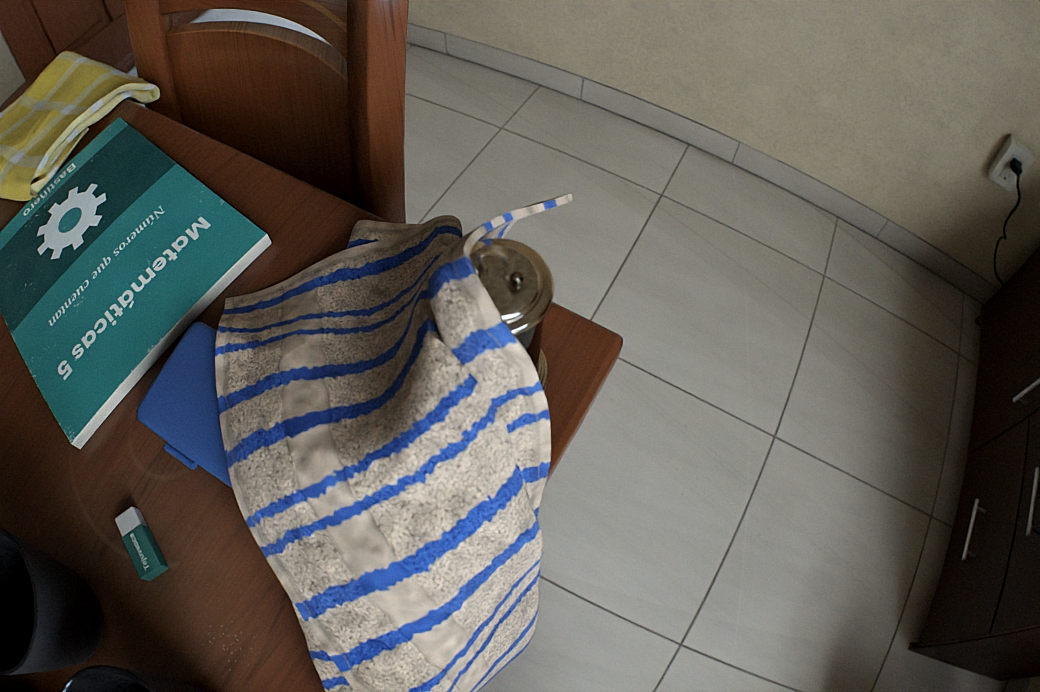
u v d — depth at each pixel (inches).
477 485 10.48
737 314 48.73
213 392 12.29
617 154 58.46
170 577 11.25
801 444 42.43
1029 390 30.70
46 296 14.80
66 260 15.51
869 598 35.22
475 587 10.66
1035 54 27.95
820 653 33.47
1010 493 29.19
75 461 12.59
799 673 32.86
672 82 54.66
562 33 57.08
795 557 37.74
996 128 35.40
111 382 13.33
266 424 11.11
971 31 31.22
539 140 59.50
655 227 53.59
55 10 53.84
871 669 32.02
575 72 60.44
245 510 10.60
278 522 10.33
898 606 34.44
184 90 23.45
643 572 38.05
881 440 42.07
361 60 15.75
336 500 10.24
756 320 48.39
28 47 52.85
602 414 44.41
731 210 54.73
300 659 10.50
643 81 56.56
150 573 10.90
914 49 36.24
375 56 15.37
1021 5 26.10
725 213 54.53
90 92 20.44
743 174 57.30
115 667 7.29
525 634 12.85
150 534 11.61
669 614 36.31
